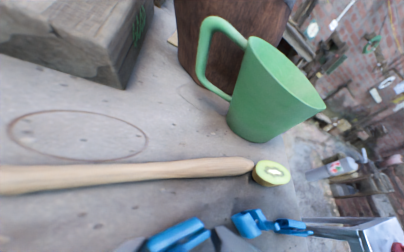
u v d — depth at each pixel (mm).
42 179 75
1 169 68
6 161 81
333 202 1850
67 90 111
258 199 181
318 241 1331
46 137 94
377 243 335
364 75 2500
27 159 85
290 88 202
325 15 1631
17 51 97
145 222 106
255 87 129
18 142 86
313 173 1595
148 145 129
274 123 169
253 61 115
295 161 1699
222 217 143
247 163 160
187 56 179
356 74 2464
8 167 71
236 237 86
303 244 196
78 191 92
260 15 139
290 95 126
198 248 119
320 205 1623
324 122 2782
